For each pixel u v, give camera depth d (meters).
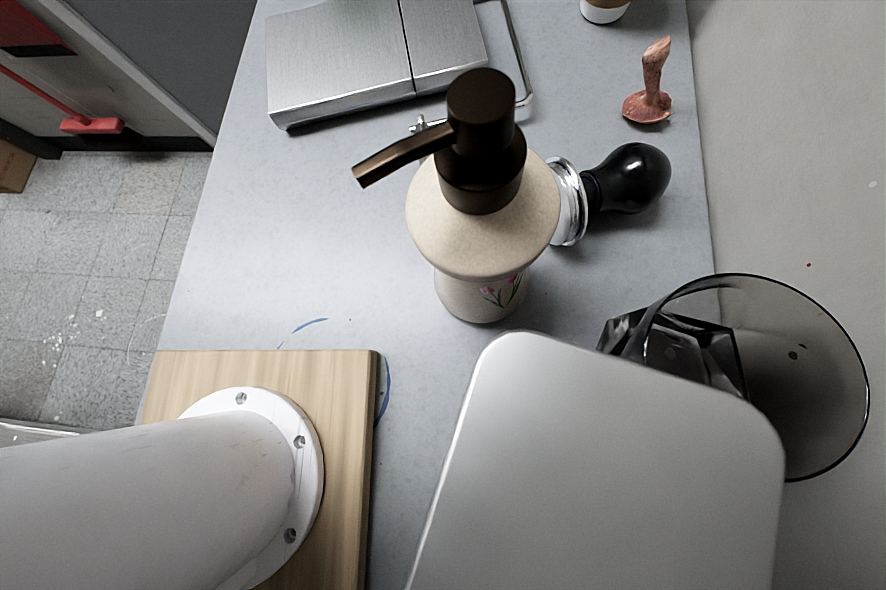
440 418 0.229
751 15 0.221
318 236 0.275
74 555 0.096
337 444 0.215
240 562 0.166
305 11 0.306
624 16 0.295
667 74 0.276
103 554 0.103
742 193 0.219
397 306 0.253
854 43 0.155
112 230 1.417
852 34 0.156
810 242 0.170
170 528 0.124
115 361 1.264
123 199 1.452
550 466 0.062
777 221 0.191
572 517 0.060
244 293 0.270
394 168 0.086
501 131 0.083
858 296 0.147
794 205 0.181
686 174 0.252
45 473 0.104
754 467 0.059
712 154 0.251
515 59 0.297
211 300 0.272
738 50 0.231
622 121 0.270
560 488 0.061
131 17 0.885
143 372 1.240
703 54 0.270
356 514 0.204
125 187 1.467
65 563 0.094
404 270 0.259
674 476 0.060
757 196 0.206
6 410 1.266
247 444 0.180
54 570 0.091
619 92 0.276
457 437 0.065
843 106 0.158
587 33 0.295
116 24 0.908
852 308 0.149
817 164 0.169
